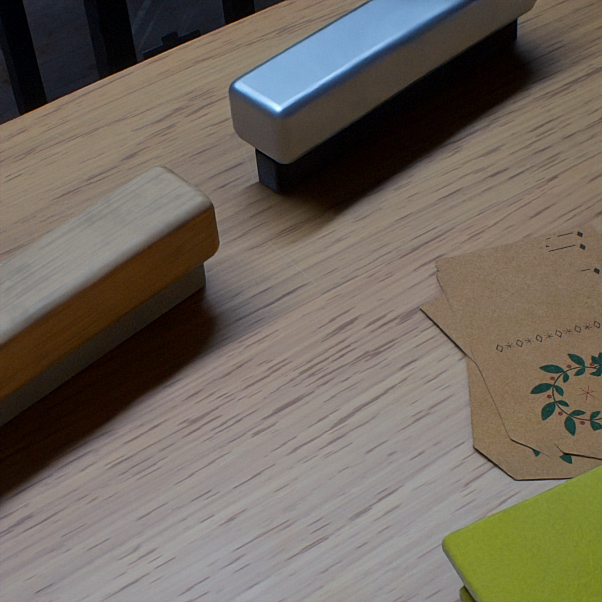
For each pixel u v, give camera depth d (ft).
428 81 1.486
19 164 1.510
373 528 1.146
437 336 1.277
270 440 1.218
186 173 1.468
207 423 1.239
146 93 1.570
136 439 1.236
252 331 1.306
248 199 1.429
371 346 1.278
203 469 1.205
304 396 1.247
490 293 1.300
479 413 1.207
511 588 1.008
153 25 6.614
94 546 1.164
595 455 1.162
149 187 1.267
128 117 1.543
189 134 1.511
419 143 1.460
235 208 1.422
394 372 1.254
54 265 1.212
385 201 1.406
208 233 1.269
